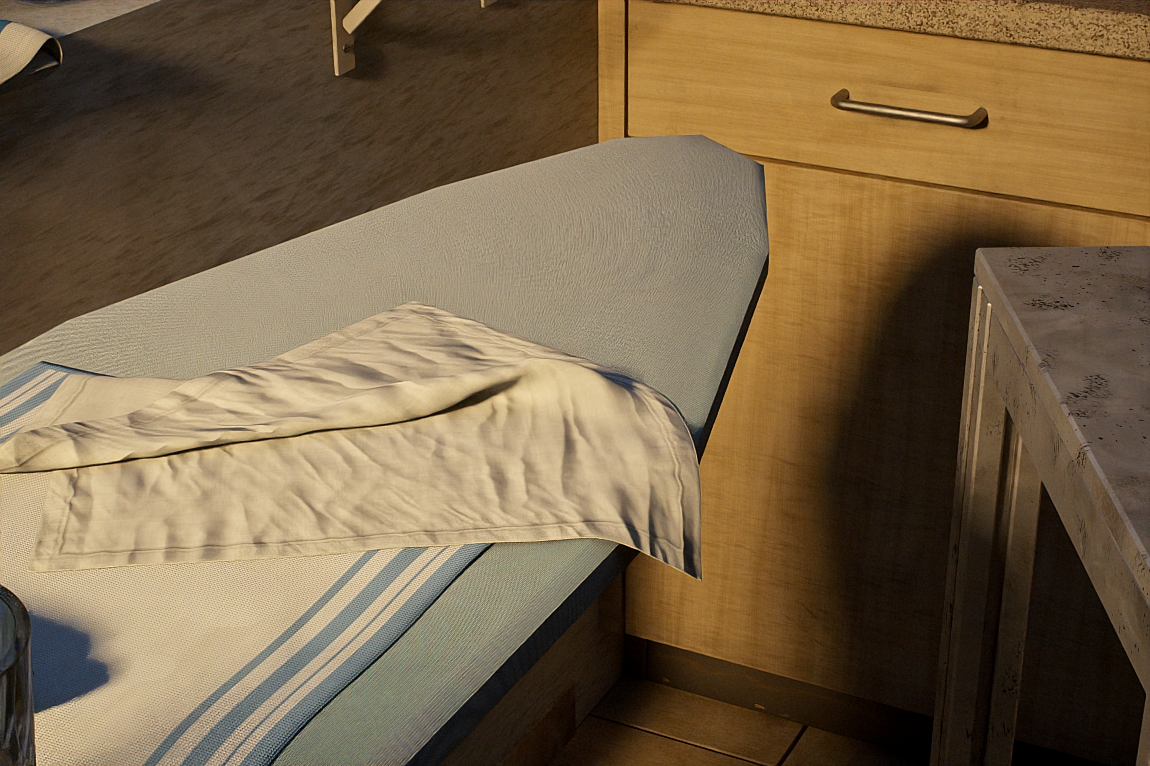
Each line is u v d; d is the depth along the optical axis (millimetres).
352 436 853
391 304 991
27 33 1142
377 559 759
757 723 2144
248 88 1366
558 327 963
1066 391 884
